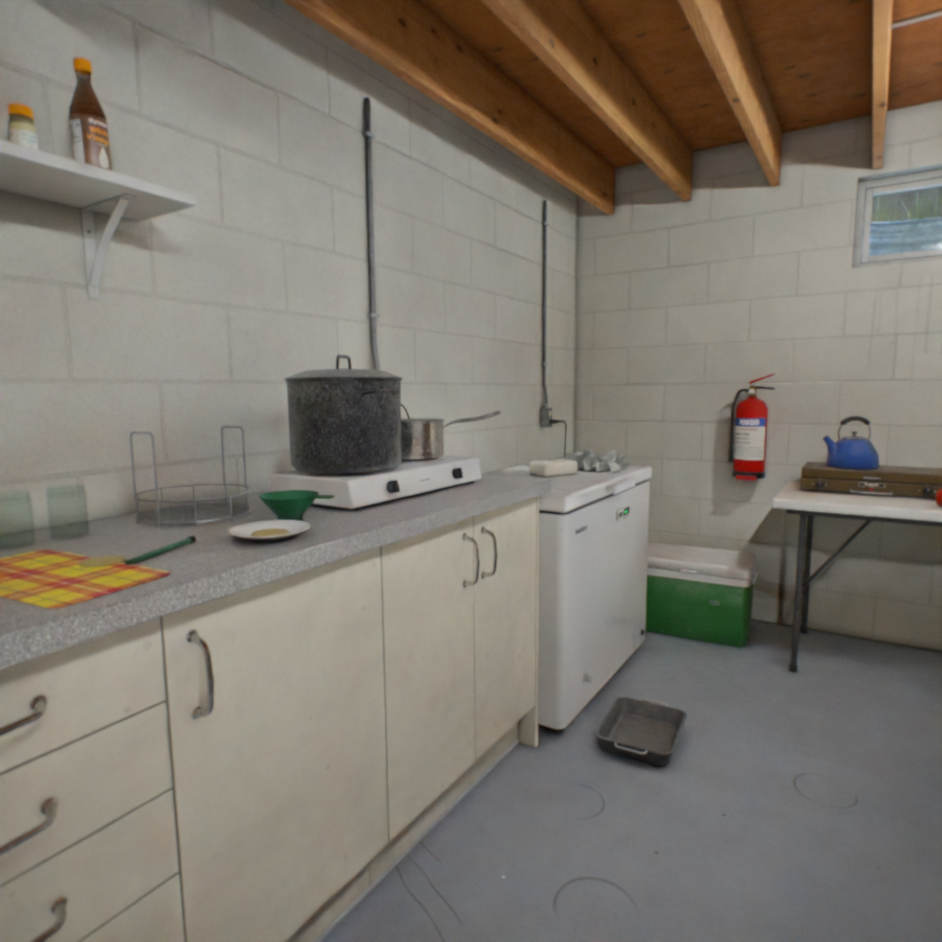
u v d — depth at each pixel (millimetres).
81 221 1347
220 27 1595
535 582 2012
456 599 1621
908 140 2683
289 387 1535
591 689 2322
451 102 2082
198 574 965
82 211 1345
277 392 1820
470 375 2687
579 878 1527
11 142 1045
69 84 1311
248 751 1086
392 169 2182
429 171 2359
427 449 1803
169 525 1329
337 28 1649
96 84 1355
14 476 1270
